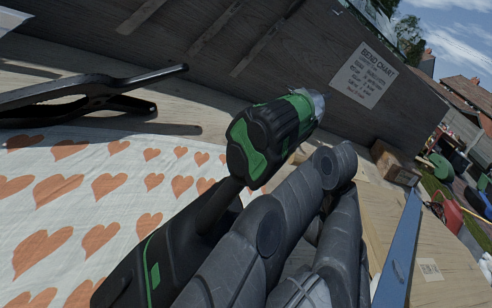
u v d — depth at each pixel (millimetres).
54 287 218
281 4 530
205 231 235
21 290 211
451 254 628
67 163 273
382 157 826
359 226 116
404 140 1021
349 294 83
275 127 200
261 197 93
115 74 389
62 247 232
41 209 241
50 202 247
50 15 364
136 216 273
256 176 186
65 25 373
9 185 243
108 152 300
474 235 3375
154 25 423
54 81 277
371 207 505
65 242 235
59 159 272
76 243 238
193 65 476
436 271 517
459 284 552
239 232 82
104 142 305
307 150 583
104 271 236
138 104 362
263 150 191
